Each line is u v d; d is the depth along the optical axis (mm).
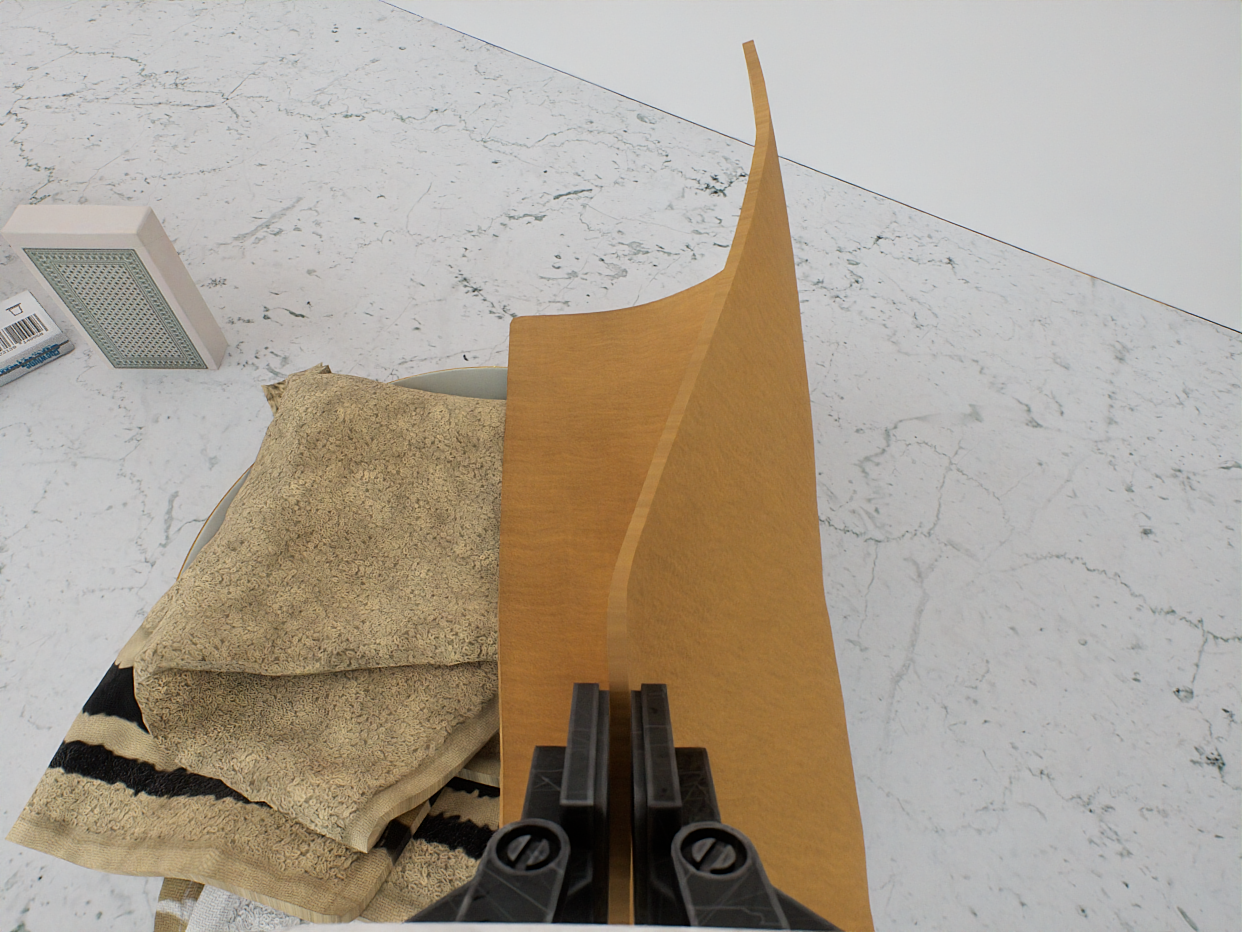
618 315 358
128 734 249
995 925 262
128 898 265
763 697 191
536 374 331
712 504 185
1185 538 349
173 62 585
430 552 278
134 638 267
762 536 199
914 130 453
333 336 420
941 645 319
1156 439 382
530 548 273
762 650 194
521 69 582
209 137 528
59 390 397
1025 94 407
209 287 442
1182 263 417
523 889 99
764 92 241
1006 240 466
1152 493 363
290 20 624
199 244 464
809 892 175
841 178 502
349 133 532
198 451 375
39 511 355
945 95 430
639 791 117
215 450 375
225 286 443
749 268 204
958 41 408
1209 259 408
